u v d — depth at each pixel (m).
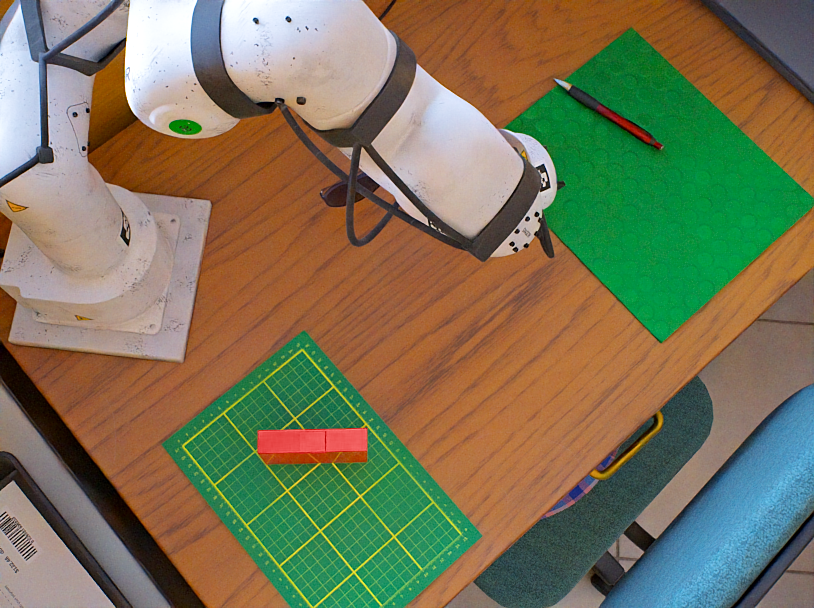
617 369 0.969
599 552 1.192
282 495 0.919
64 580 0.945
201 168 1.024
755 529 0.778
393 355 0.967
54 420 1.156
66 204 0.741
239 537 0.906
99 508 0.995
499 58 1.075
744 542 0.775
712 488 0.997
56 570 0.948
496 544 0.913
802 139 1.054
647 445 1.229
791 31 1.070
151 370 0.956
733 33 1.093
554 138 1.043
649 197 1.024
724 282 0.997
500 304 0.987
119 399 0.946
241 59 0.556
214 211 1.010
